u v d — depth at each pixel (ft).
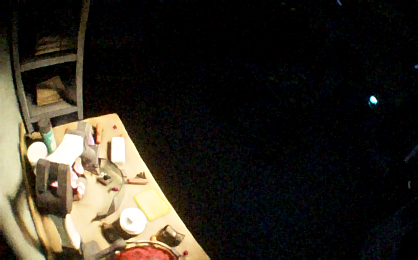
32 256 1.047
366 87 15.807
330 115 15.971
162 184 6.403
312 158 10.388
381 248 4.260
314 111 7.508
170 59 12.320
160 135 7.824
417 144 12.402
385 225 5.241
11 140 1.733
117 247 1.785
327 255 6.170
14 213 1.111
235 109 9.524
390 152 14.311
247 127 8.886
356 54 14.804
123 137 3.415
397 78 12.892
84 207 2.357
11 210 1.064
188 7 11.929
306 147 10.909
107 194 2.653
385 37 12.071
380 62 13.955
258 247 5.835
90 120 3.431
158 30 10.120
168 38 11.541
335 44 15.975
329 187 9.189
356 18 14.359
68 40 2.682
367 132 15.057
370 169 12.476
